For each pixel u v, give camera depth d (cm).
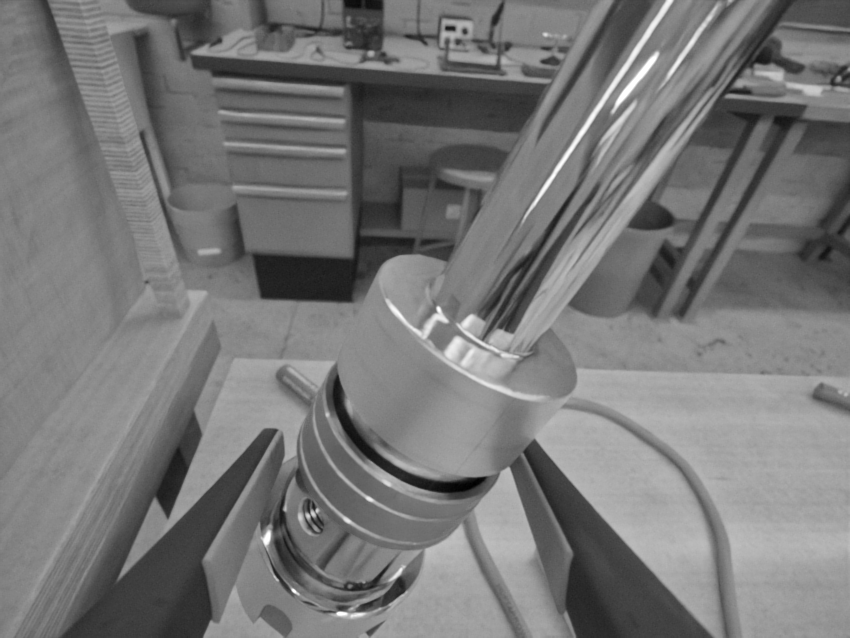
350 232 167.2
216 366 158.4
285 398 33.8
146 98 199.5
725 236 177.0
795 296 225.3
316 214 160.5
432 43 174.1
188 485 27.9
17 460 25.0
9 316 23.3
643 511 28.9
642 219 197.4
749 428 35.1
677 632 5.2
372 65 132.3
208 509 7.3
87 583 23.9
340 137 144.2
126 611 5.4
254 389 34.2
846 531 29.0
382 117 208.0
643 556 26.7
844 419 36.6
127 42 168.6
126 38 167.8
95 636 5.1
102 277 31.3
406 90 201.3
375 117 207.9
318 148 143.8
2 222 22.1
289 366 34.5
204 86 197.4
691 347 187.5
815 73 192.0
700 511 29.3
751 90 140.2
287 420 32.2
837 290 233.1
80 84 24.8
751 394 38.0
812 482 31.7
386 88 200.5
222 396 33.4
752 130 150.0
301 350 167.9
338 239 167.1
